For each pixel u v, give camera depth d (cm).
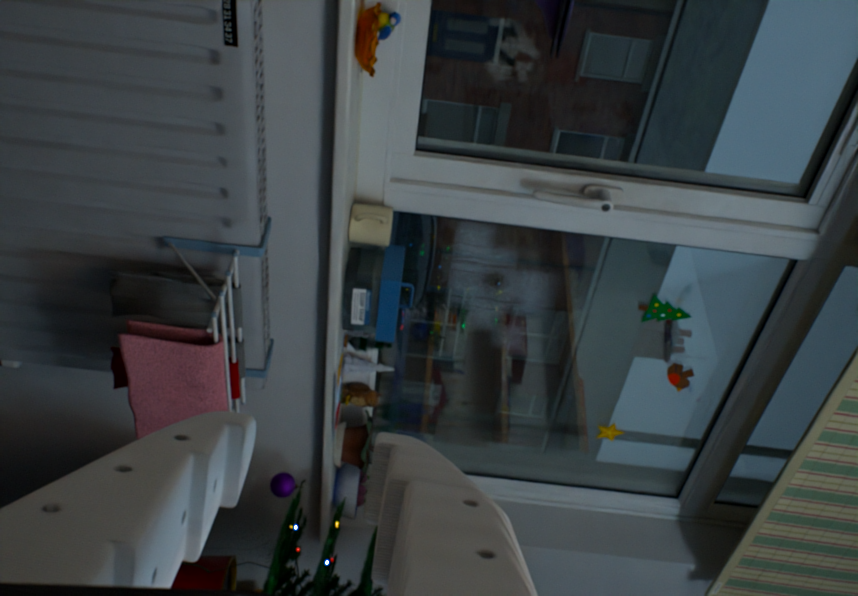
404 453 10.5
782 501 180.2
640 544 211.3
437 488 9.7
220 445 10.2
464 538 8.7
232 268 133.8
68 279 145.8
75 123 124.1
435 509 9.2
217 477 10.4
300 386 174.8
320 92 130.7
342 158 134.5
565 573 214.6
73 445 192.4
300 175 140.9
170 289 137.0
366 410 192.8
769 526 186.2
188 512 9.8
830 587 199.2
